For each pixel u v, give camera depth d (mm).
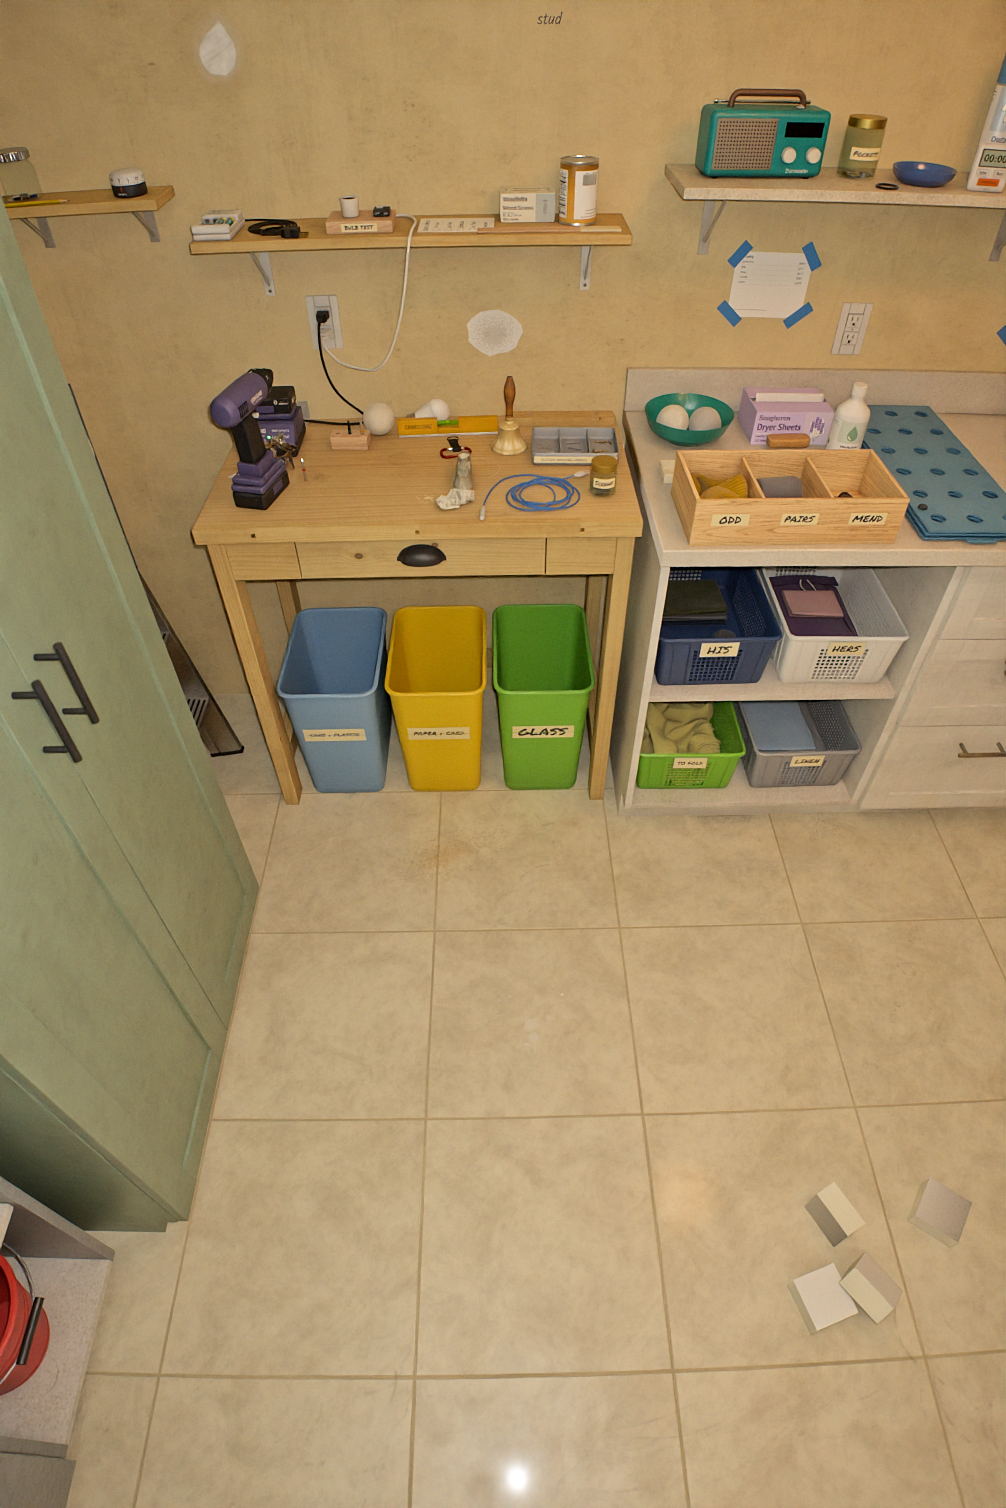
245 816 2266
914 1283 1474
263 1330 1434
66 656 1030
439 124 1534
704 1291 1475
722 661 1919
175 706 1496
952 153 1568
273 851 2182
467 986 1909
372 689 2026
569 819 2252
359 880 2117
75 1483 1273
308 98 1498
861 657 1833
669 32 1431
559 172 1598
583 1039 1818
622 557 1722
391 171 1591
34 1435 1228
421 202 1633
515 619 2290
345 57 1452
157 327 1798
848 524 1510
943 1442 1304
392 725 2510
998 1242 1516
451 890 2094
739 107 1425
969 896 2065
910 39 1432
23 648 1006
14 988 984
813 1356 1399
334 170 1587
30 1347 1161
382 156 1572
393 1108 1715
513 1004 1877
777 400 1812
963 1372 1373
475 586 2330
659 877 2117
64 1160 1223
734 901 2065
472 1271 1502
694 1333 1428
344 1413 1349
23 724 1004
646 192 1625
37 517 1051
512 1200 1589
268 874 2131
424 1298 1472
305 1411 1351
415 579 2309
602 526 1622
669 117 1530
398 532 1625
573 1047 1805
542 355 1865
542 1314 1453
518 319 1806
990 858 2147
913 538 1557
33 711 1027
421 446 1846
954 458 1735
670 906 2056
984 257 1709
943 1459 1288
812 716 2335
